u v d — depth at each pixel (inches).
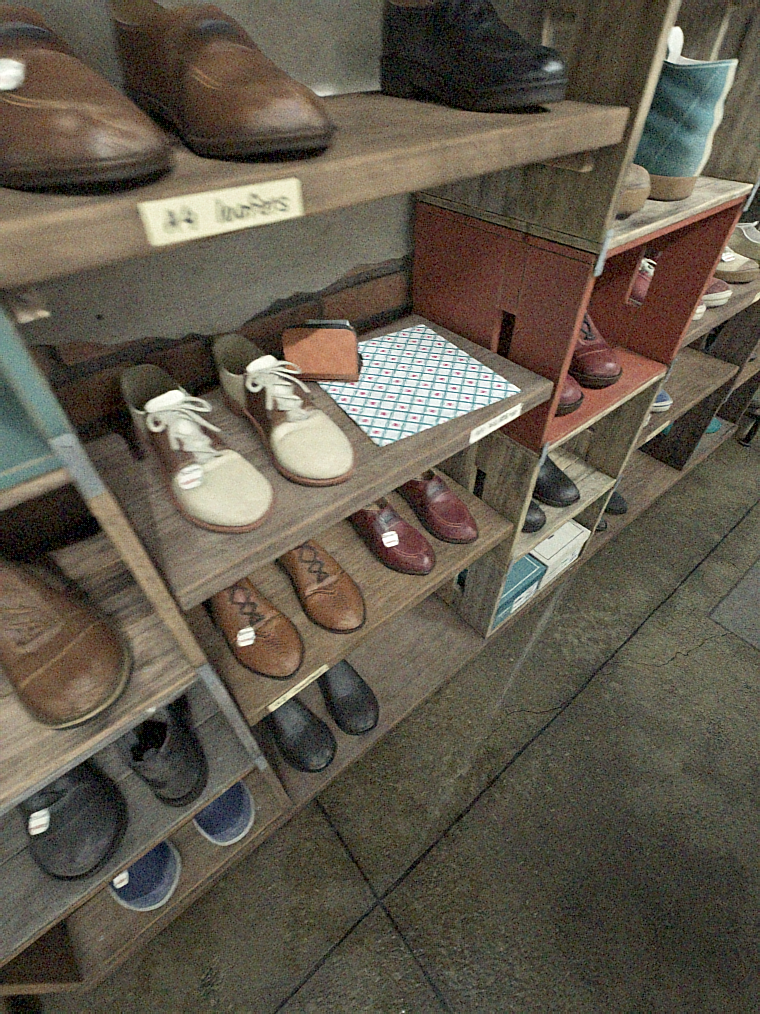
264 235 26.83
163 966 36.34
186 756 26.89
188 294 25.94
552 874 39.90
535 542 42.78
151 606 23.93
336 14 23.19
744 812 42.79
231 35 13.85
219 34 13.69
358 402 27.01
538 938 37.17
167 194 11.05
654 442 69.30
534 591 53.08
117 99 11.03
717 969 35.85
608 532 60.61
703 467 74.75
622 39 18.75
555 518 44.74
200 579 18.85
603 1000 34.81
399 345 31.54
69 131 9.91
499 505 38.16
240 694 28.42
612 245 23.66
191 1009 34.75
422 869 40.24
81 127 9.89
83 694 18.81
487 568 43.76
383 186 14.37
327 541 36.54
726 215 31.87
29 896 26.00
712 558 62.45
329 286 31.85
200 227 11.83
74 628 20.39
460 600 50.69
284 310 30.35
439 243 30.56
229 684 28.85
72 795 27.01
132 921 34.81
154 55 14.86
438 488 36.77
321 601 30.96
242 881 39.84
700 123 25.01
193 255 25.07
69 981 31.32
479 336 31.57
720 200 28.46
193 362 28.40
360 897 39.02
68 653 19.54
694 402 52.14
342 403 26.96
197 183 11.56
